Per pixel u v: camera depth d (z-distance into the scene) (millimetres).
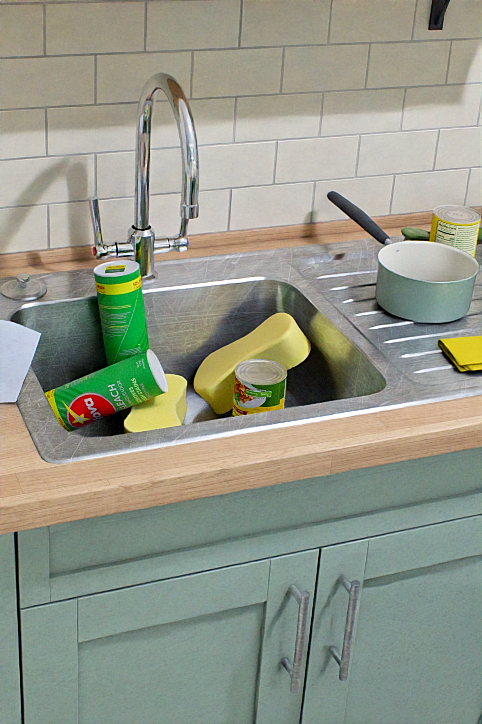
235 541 1500
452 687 1820
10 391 1499
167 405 1722
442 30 1924
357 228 2038
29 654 1459
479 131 2045
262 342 1767
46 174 1786
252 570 1534
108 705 1562
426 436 1482
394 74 1929
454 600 1725
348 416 1501
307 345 1773
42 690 1495
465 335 1728
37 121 1743
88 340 1779
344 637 1604
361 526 1571
